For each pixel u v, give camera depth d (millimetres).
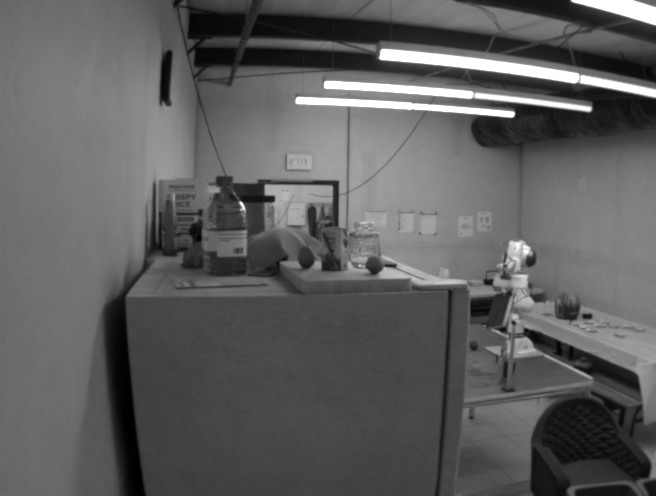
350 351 1261
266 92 6950
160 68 2235
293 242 1642
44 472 612
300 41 5148
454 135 7537
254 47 5550
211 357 1193
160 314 1163
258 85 6921
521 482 3092
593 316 5359
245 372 1212
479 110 6117
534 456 2674
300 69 7022
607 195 5898
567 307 5175
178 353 1176
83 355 922
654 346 4105
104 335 1131
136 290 1221
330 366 1253
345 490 1284
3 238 544
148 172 1997
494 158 7691
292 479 1252
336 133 7183
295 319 1228
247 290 1270
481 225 7712
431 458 1327
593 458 2808
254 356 1214
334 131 7175
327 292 1247
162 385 1172
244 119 6915
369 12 3953
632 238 5476
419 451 1318
